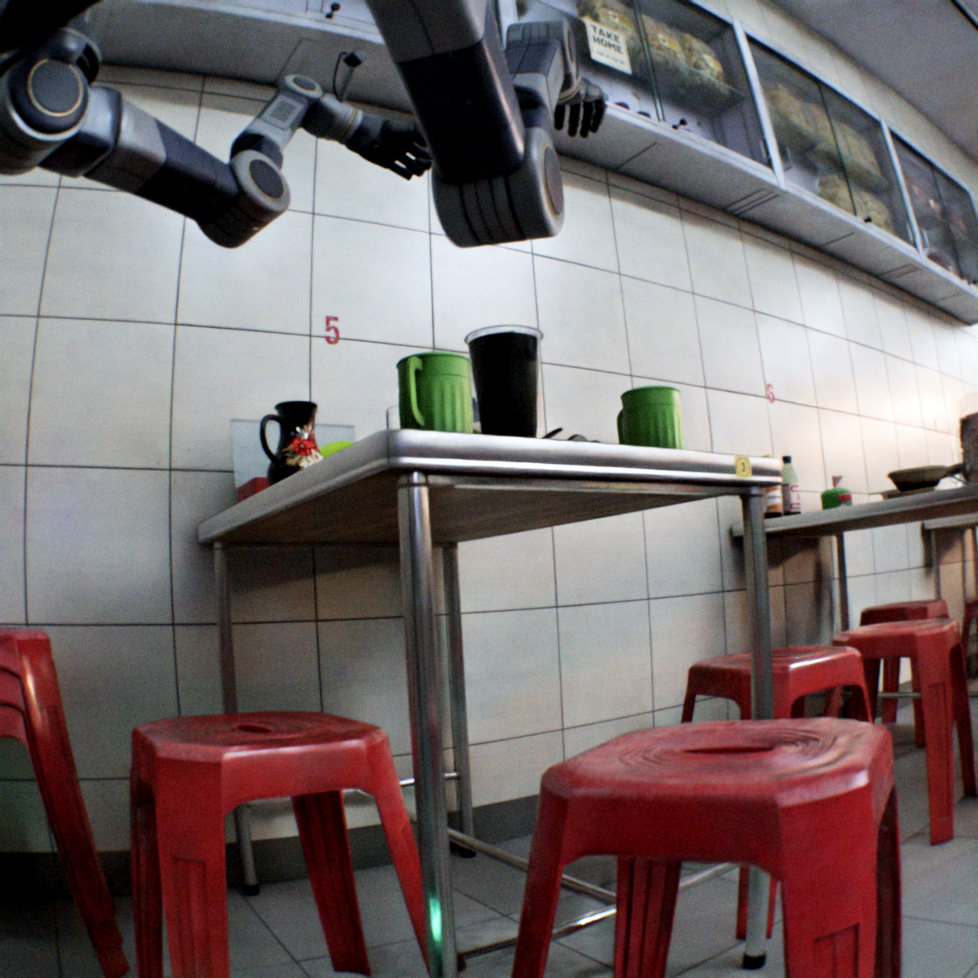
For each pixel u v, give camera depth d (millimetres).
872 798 472
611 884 1398
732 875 1352
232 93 1648
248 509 1135
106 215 1464
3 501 1295
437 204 574
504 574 1855
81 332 1416
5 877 1159
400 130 1077
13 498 1307
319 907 1030
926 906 993
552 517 1307
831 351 2747
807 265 2759
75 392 1398
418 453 744
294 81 994
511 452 800
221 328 1581
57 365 1383
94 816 1290
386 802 801
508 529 1495
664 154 2157
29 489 1327
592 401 2070
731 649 2226
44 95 541
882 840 622
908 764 1907
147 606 1424
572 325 2074
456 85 491
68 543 1356
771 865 451
